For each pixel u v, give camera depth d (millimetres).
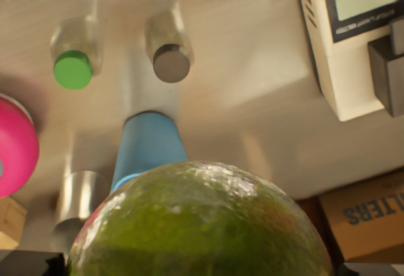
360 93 359
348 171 479
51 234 399
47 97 394
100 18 361
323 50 341
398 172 485
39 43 366
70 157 431
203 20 371
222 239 77
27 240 485
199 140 436
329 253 550
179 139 394
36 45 367
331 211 472
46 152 425
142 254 76
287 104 424
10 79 381
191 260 74
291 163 465
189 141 436
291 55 397
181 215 80
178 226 78
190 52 385
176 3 360
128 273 76
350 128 448
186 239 77
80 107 403
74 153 429
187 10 364
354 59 342
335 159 468
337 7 316
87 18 359
